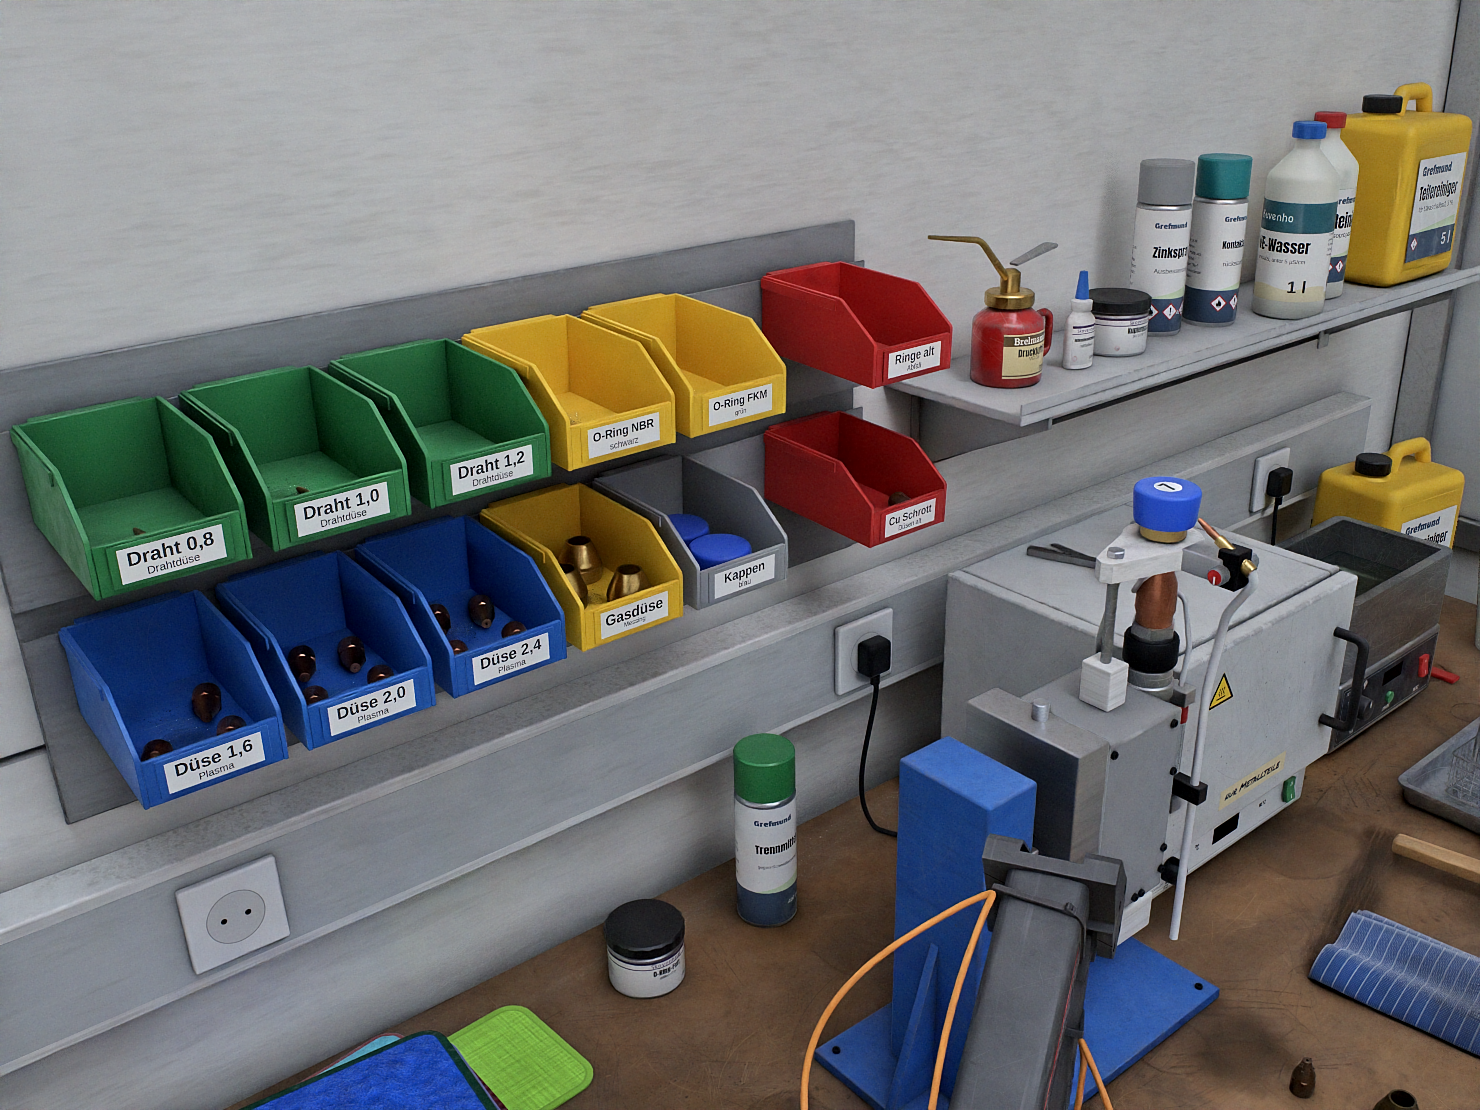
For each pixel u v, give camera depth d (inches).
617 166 48.27
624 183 48.67
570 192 47.39
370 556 44.41
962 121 58.39
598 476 51.51
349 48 41.07
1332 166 65.64
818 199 54.60
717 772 60.78
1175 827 54.50
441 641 41.54
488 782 50.14
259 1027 49.45
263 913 45.29
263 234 41.12
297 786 47.21
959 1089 30.86
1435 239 74.77
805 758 64.29
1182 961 54.56
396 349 43.85
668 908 54.57
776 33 50.88
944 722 62.29
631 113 47.98
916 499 52.82
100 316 38.85
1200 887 58.92
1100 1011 51.43
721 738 57.24
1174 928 52.32
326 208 42.11
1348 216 70.17
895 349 49.53
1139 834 48.10
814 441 57.00
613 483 51.00
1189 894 58.50
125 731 36.27
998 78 59.00
